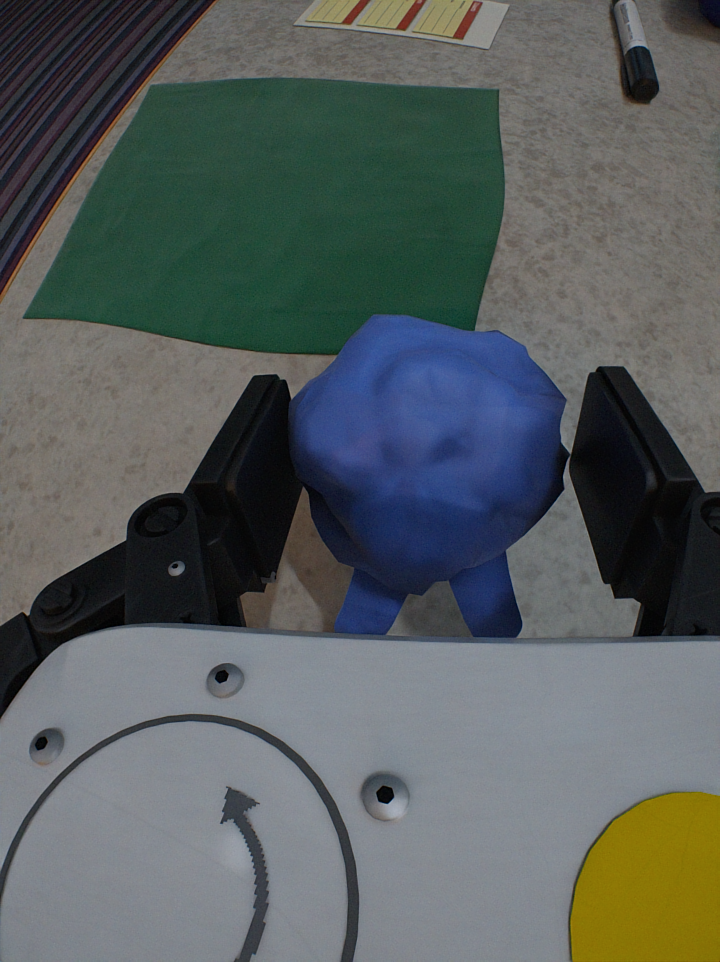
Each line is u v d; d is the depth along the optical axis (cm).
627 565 8.0
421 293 20.6
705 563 5.6
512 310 20.2
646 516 7.2
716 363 19.0
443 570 9.9
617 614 16.7
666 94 23.8
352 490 9.6
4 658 6.3
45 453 20.1
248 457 8.4
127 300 21.7
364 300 20.7
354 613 12.5
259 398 9.6
